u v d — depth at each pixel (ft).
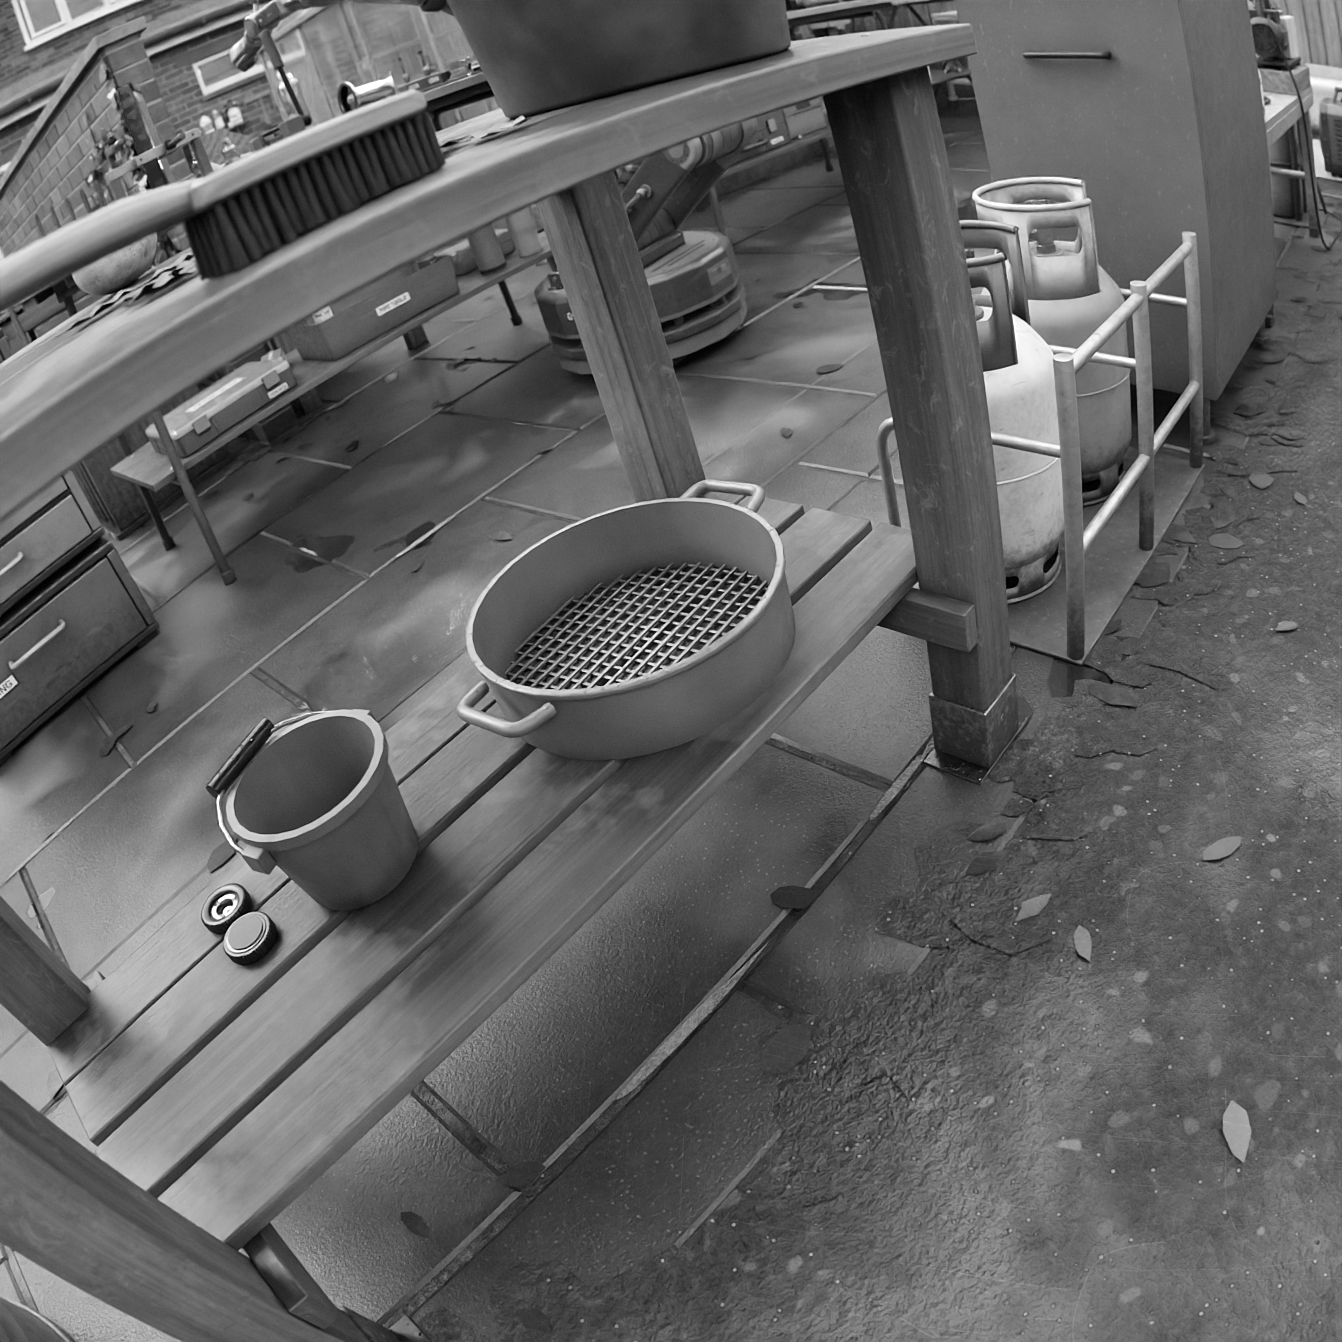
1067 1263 2.170
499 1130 2.999
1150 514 4.210
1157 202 4.149
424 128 1.474
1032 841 3.332
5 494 0.997
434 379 9.306
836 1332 2.218
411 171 1.465
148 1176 2.130
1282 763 3.204
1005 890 3.201
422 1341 2.419
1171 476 4.757
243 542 7.510
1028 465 3.831
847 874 3.462
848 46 1.868
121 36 6.469
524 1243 2.653
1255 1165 2.168
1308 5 10.539
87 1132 2.279
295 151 1.272
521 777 3.002
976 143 12.786
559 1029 3.268
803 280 8.745
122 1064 2.462
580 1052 3.173
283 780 2.848
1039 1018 2.801
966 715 3.529
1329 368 5.316
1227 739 3.382
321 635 5.868
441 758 3.180
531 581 3.538
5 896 4.724
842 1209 2.513
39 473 1.024
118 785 5.251
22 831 5.206
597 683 3.270
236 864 3.041
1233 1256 1.990
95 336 1.422
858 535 3.555
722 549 3.532
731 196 12.725
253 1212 2.004
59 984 2.584
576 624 3.565
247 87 23.766
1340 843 2.854
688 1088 2.966
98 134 7.699
